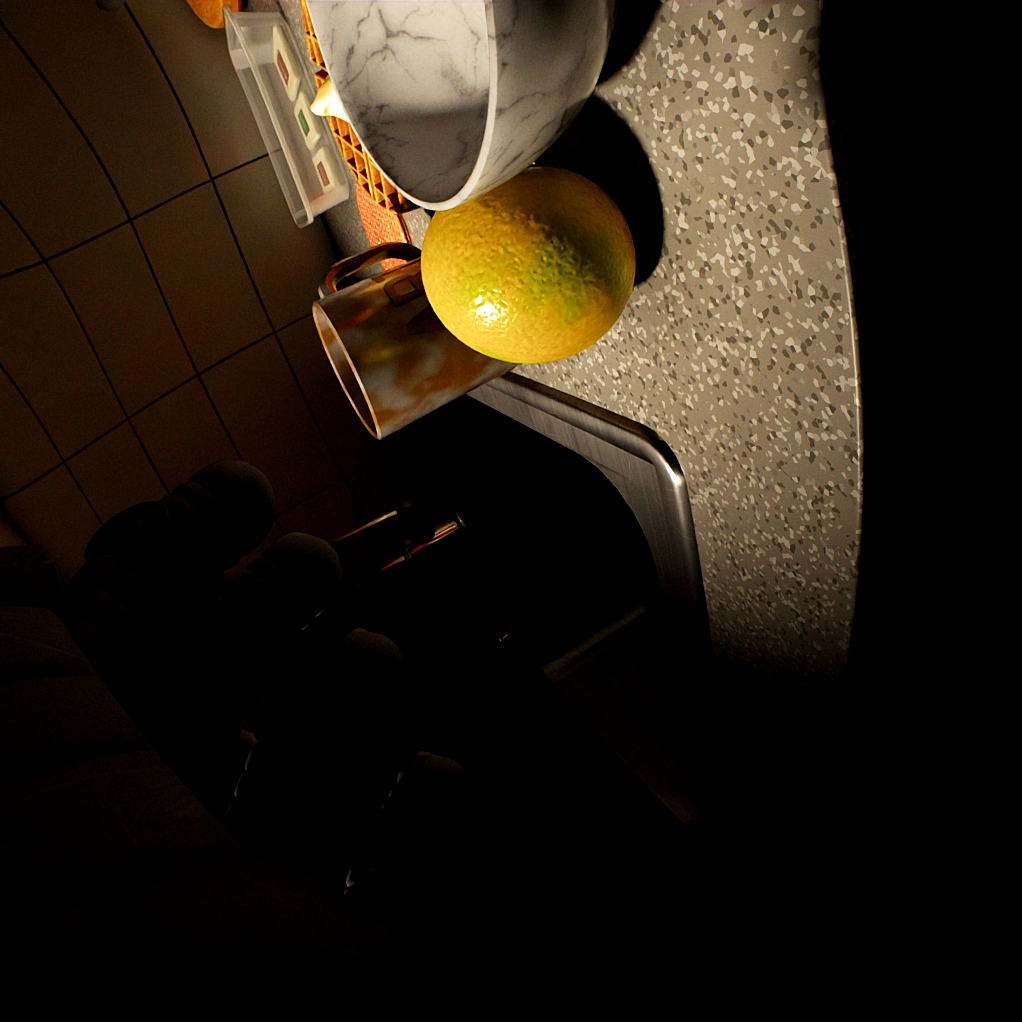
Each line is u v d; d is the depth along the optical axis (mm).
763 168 129
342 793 908
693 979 881
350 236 538
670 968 909
